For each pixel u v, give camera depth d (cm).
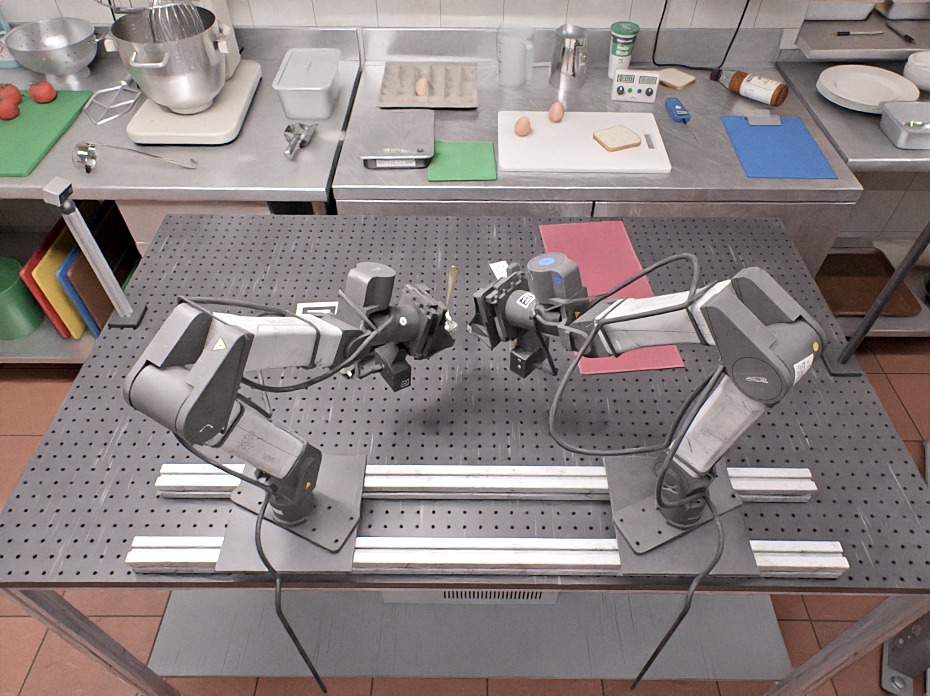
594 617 154.4
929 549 98.5
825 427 113.8
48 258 203.3
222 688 164.4
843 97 184.2
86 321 212.4
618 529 94.9
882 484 106.1
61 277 198.5
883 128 177.8
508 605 156.2
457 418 114.8
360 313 87.7
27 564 96.3
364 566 93.3
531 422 114.2
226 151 171.6
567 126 178.9
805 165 167.3
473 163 166.5
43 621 109.8
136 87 196.2
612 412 115.8
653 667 146.9
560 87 196.4
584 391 119.1
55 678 166.1
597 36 204.2
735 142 175.2
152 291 137.3
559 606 156.1
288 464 84.4
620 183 162.1
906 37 201.6
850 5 207.9
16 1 199.3
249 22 203.1
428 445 110.8
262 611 155.1
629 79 187.4
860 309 229.5
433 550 94.4
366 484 101.0
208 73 165.5
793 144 174.5
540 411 115.9
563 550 94.4
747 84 188.9
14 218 260.1
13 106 178.0
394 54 208.7
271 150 172.1
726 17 201.3
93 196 161.9
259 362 71.7
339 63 208.6
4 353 215.6
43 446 110.5
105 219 216.0
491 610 155.4
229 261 144.2
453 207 165.3
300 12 200.7
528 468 103.1
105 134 177.2
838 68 197.2
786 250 147.6
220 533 99.7
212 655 148.3
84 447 110.4
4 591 100.0
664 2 198.1
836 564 92.5
